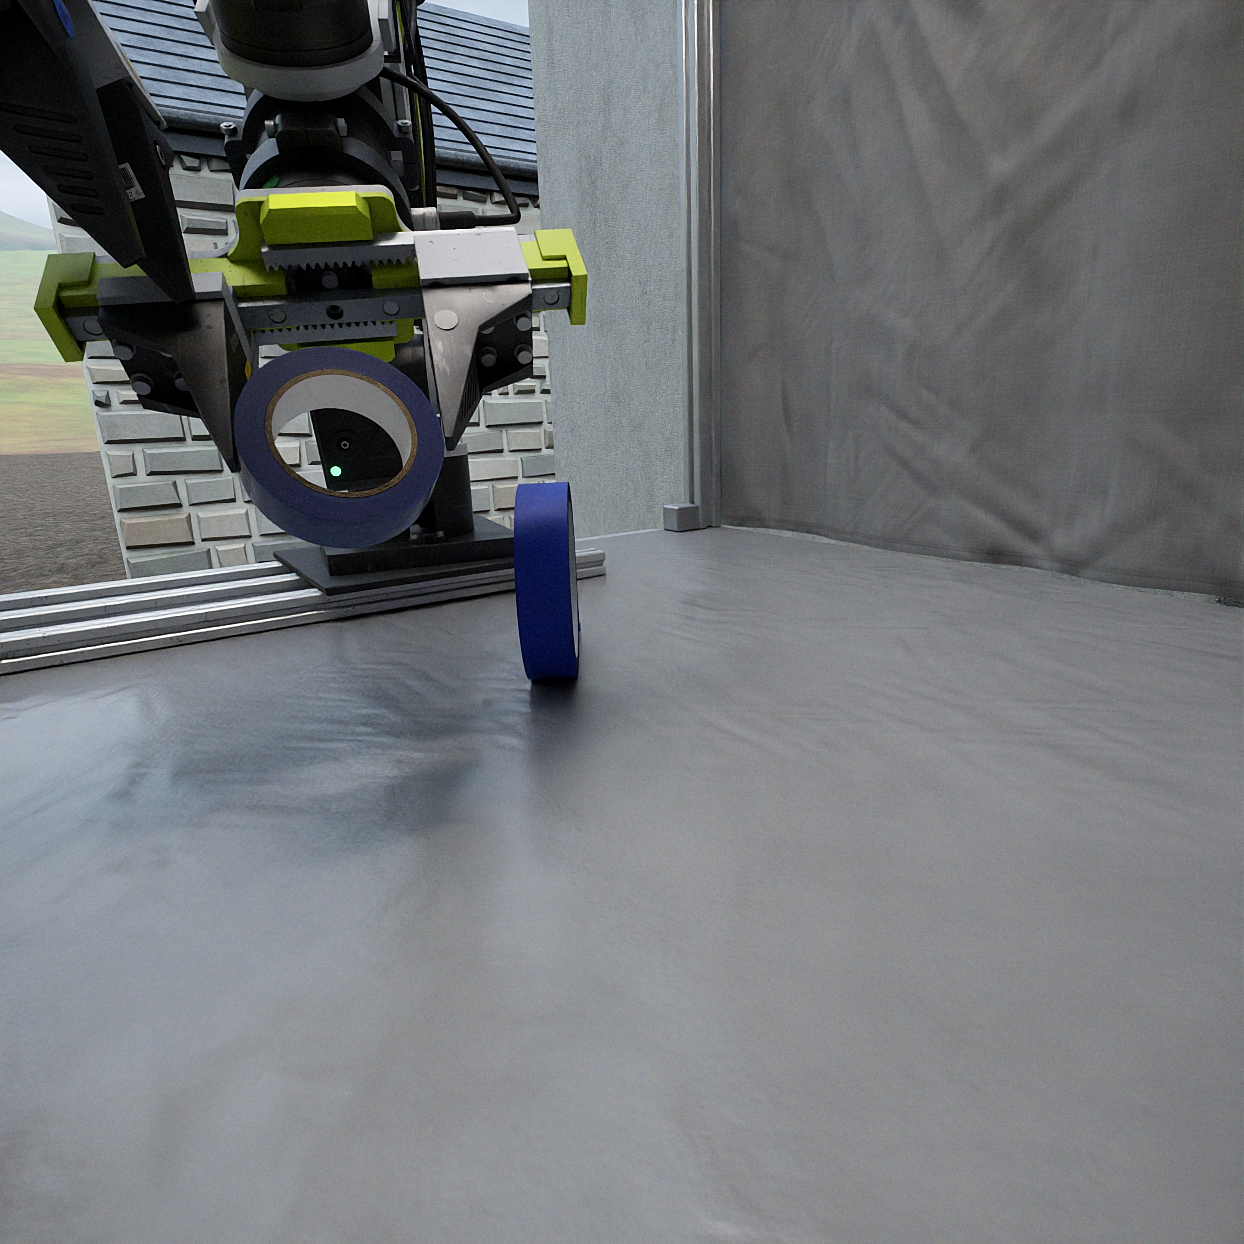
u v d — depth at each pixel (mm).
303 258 279
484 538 592
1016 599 524
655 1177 141
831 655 424
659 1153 145
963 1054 164
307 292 286
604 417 2982
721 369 860
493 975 193
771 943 200
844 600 538
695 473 858
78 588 573
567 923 211
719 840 248
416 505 244
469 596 587
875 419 701
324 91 297
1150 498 527
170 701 392
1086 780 277
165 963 201
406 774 302
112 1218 137
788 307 780
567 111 2822
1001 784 277
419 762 312
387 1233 133
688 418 852
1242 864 225
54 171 190
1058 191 549
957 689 368
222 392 246
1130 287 515
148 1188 142
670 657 431
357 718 360
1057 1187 136
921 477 669
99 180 193
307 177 285
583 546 789
